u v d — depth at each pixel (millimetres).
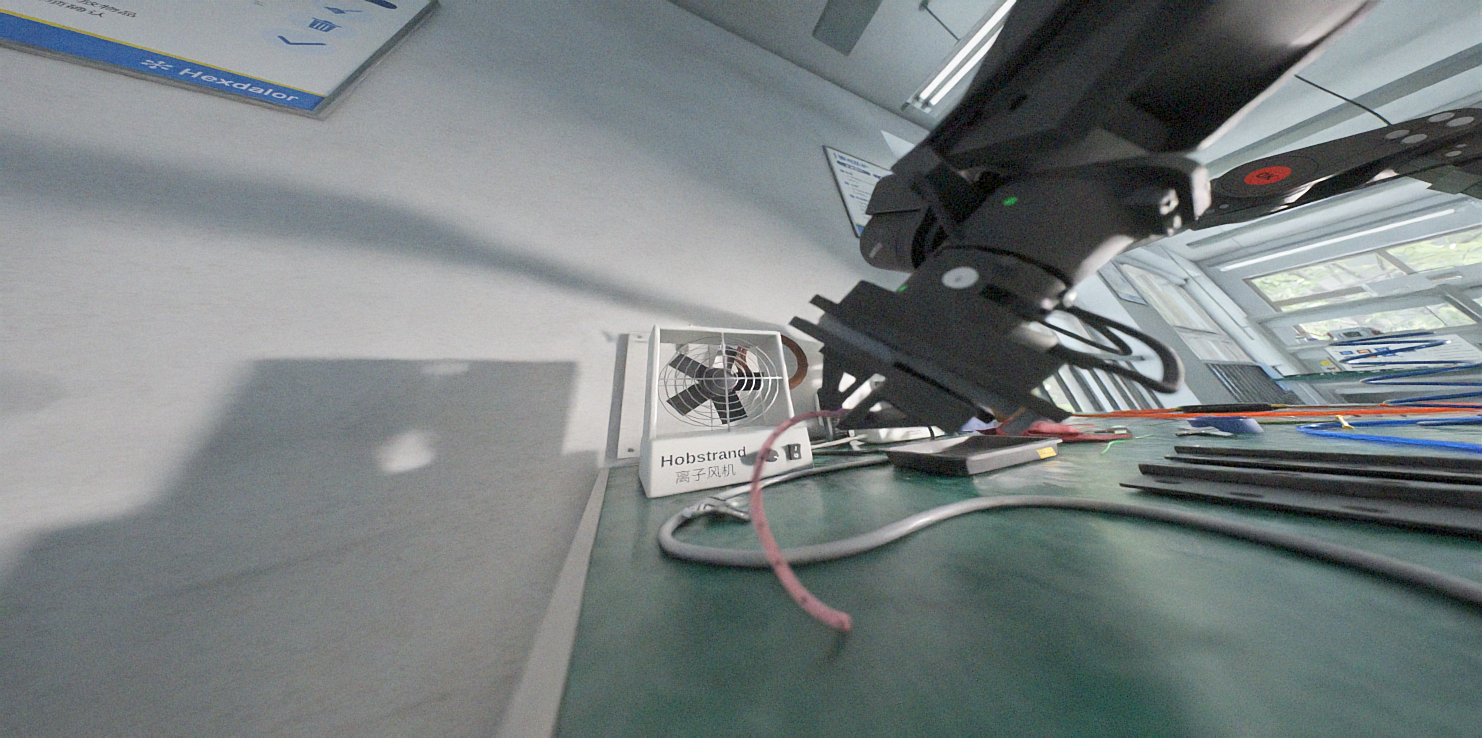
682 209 751
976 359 107
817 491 226
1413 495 132
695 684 70
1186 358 1919
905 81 1751
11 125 363
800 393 616
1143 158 92
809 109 1398
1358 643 69
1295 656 67
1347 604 81
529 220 573
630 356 515
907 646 76
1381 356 2072
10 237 324
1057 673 66
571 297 534
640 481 306
